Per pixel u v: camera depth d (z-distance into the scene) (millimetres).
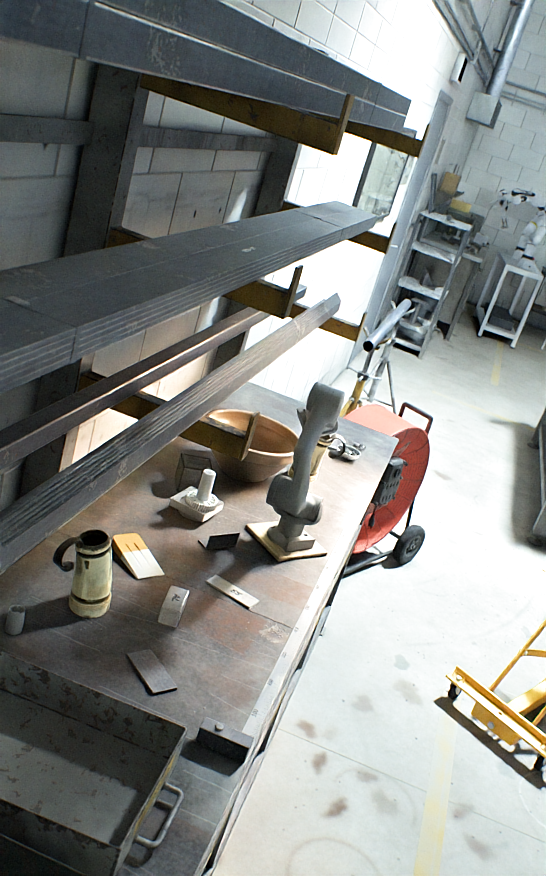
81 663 1518
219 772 1388
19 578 1681
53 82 1392
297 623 1836
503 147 10635
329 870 2385
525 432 6815
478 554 4520
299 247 1812
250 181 2600
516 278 11131
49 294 979
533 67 10260
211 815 1305
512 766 3038
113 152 1526
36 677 1375
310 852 2421
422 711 3162
